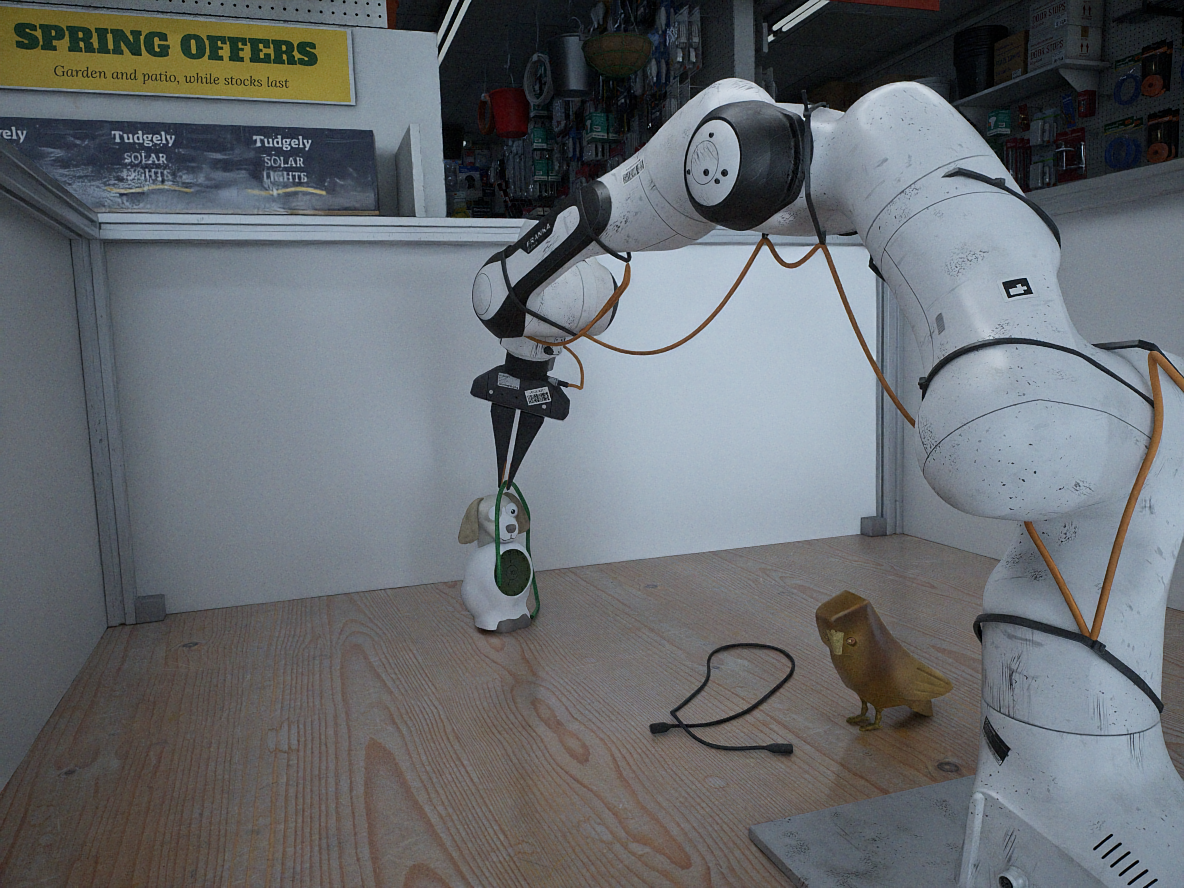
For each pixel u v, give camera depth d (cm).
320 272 150.5
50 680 107.3
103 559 140.3
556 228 95.4
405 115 202.5
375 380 155.1
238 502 149.7
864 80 649.0
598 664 117.3
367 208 190.8
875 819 74.8
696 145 73.9
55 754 95.7
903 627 127.9
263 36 190.8
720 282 174.5
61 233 128.4
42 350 114.7
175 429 145.5
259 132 183.2
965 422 53.2
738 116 71.2
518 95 537.1
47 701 105.4
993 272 59.3
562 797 82.7
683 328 172.9
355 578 157.2
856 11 539.1
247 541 150.8
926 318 62.5
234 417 148.3
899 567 161.5
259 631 136.7
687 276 172.1
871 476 190.2
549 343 111.7
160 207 179.2
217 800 84.4
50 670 107.6
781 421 181.8
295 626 138.6
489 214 828.6
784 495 183.7
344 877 71.2
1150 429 55.3
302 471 152.6
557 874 70.6
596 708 102.9
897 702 94.1
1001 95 503.7
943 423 54.5
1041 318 56.1
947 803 77.0
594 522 170.8
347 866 72.7
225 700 109.3
